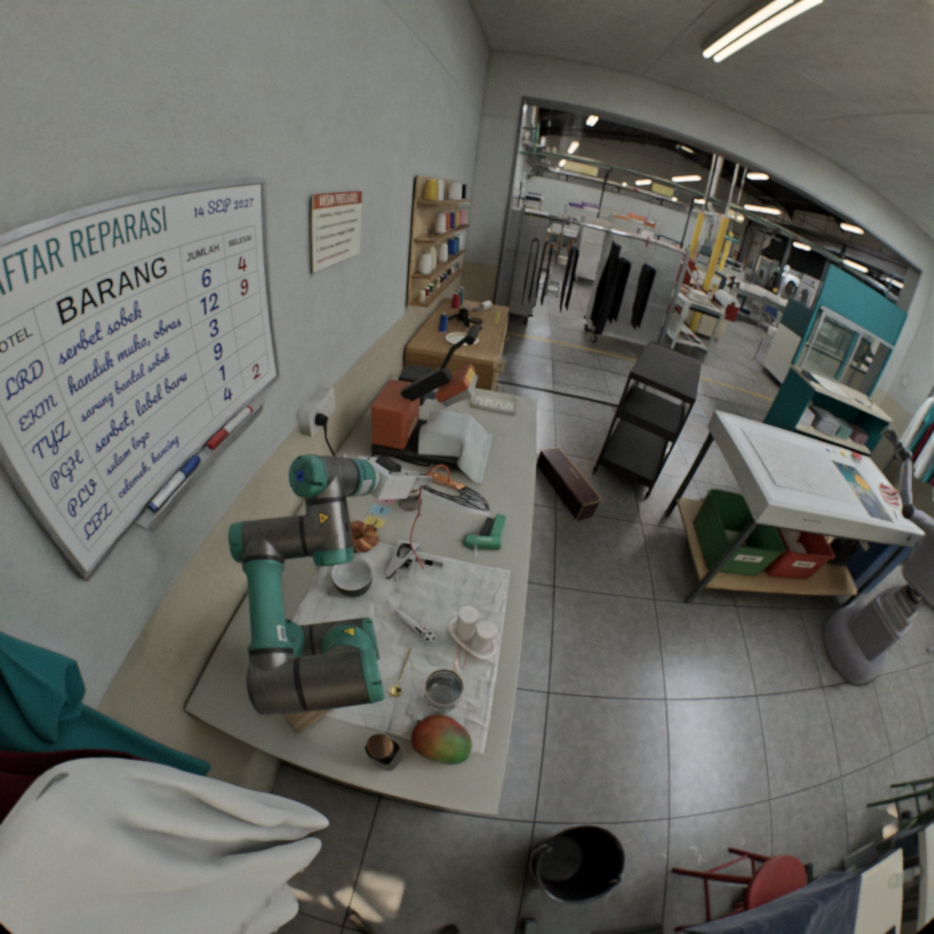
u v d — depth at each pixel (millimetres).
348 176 926
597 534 2288
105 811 84
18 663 161
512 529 1154
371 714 678
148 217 368
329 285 1030
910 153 821
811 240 8732
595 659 1626
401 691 728
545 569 2050
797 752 1081
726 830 858
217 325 598
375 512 1146
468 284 3249
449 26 1148
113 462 417
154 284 426
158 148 340
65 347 302
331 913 618
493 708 721
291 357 929
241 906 170
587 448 3004
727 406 4053
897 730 941
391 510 1162
